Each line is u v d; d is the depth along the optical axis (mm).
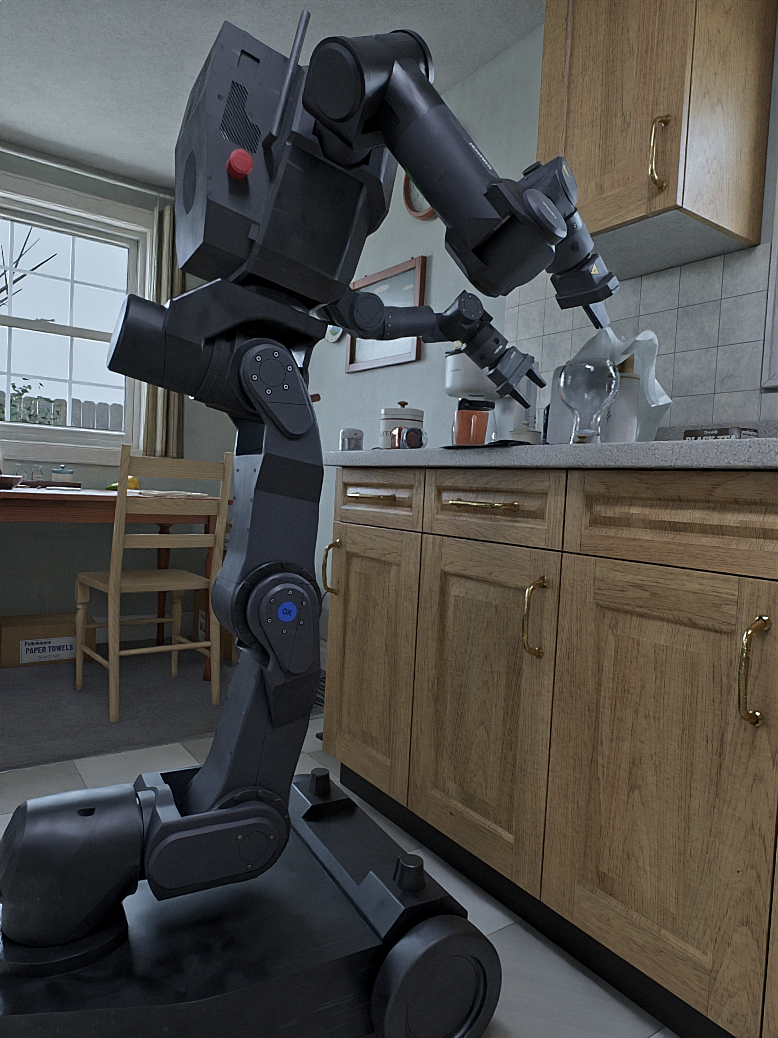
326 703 1823
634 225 1427
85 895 912
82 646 2519
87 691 2551
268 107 944
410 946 943
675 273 1659
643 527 1051
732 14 1381
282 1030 900
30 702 2398
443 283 2403
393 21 2064
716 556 948
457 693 1391
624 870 1060
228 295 967
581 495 1141
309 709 1077
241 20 2095
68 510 2429
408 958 929
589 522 1136
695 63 1320
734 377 1534
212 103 907
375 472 1651
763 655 893
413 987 922
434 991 956
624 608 1071
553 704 1182
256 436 1135
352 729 1723
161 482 3423
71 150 2999
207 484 3561
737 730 919
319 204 970
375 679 1636
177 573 2664
